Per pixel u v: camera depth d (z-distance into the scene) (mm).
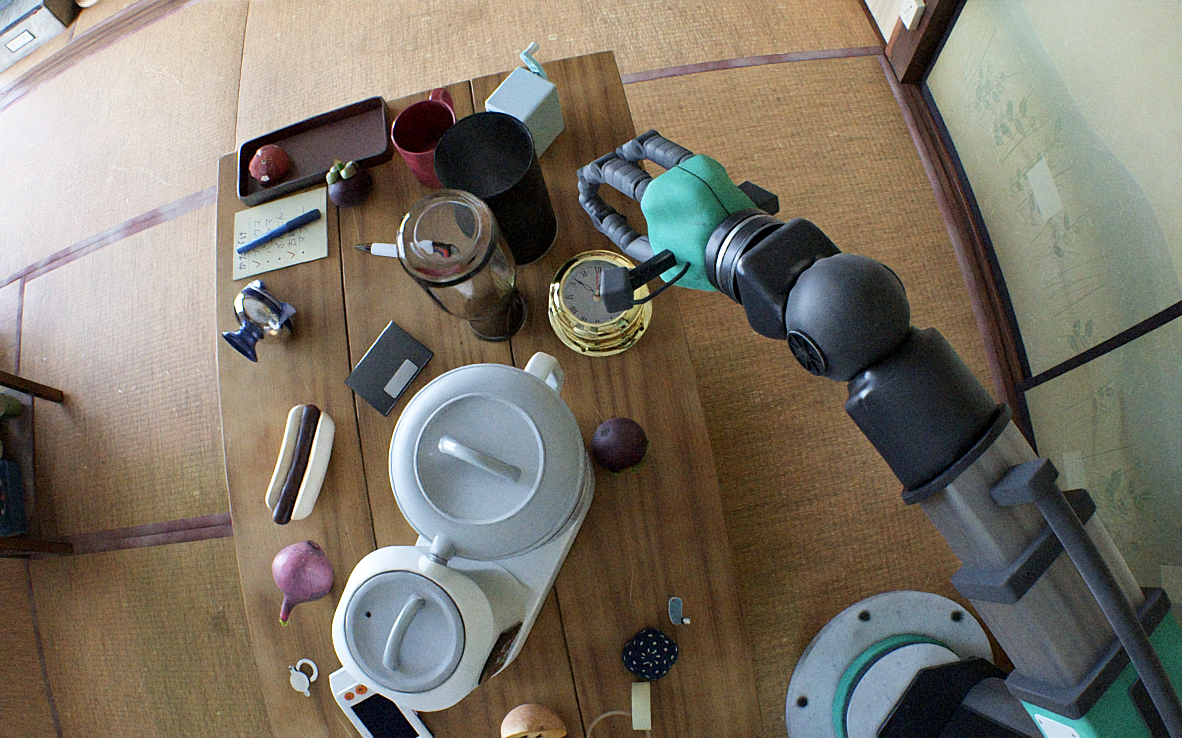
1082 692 309
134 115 1872
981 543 354
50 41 2039
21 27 1884
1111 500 1131
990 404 365
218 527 1585
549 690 800
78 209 1824
